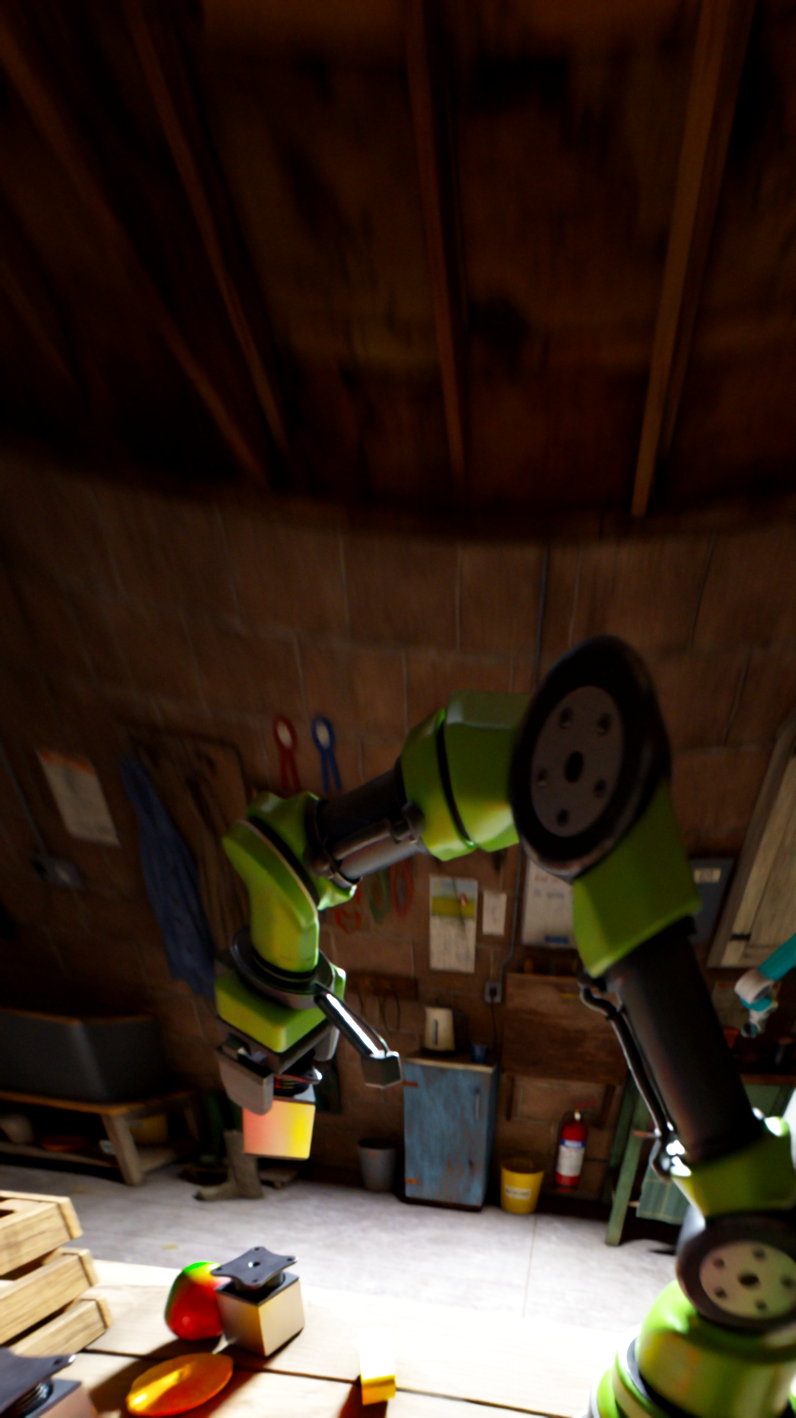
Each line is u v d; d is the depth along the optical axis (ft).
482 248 5.820
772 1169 0.866
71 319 6.766
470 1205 8.789
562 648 6.619
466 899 7.692
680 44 5.143
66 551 7.116
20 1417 1.330
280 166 5.746
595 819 0.768
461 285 5.986
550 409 6.348
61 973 9.257
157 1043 8.971
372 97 5.428
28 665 7.609
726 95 4.988
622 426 6.318
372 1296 2.246
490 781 0.823
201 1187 8.875
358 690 7.041
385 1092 9.263
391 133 5.515
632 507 6.195
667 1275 7.386
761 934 6.718
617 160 5.459
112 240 5.077
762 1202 0.874
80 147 4.768
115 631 7.291
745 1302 0.928
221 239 5.791
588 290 5.903
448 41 5.242
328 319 6.297
